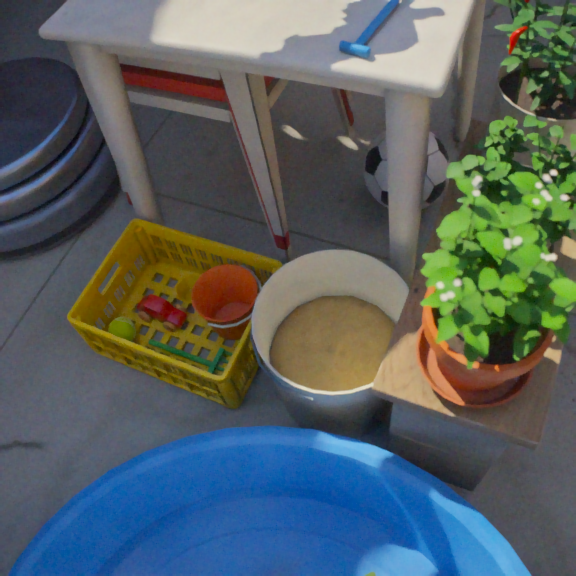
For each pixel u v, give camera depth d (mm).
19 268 1565
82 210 1555
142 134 1797
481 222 649
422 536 1027
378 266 1090
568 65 736
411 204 992
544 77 789
